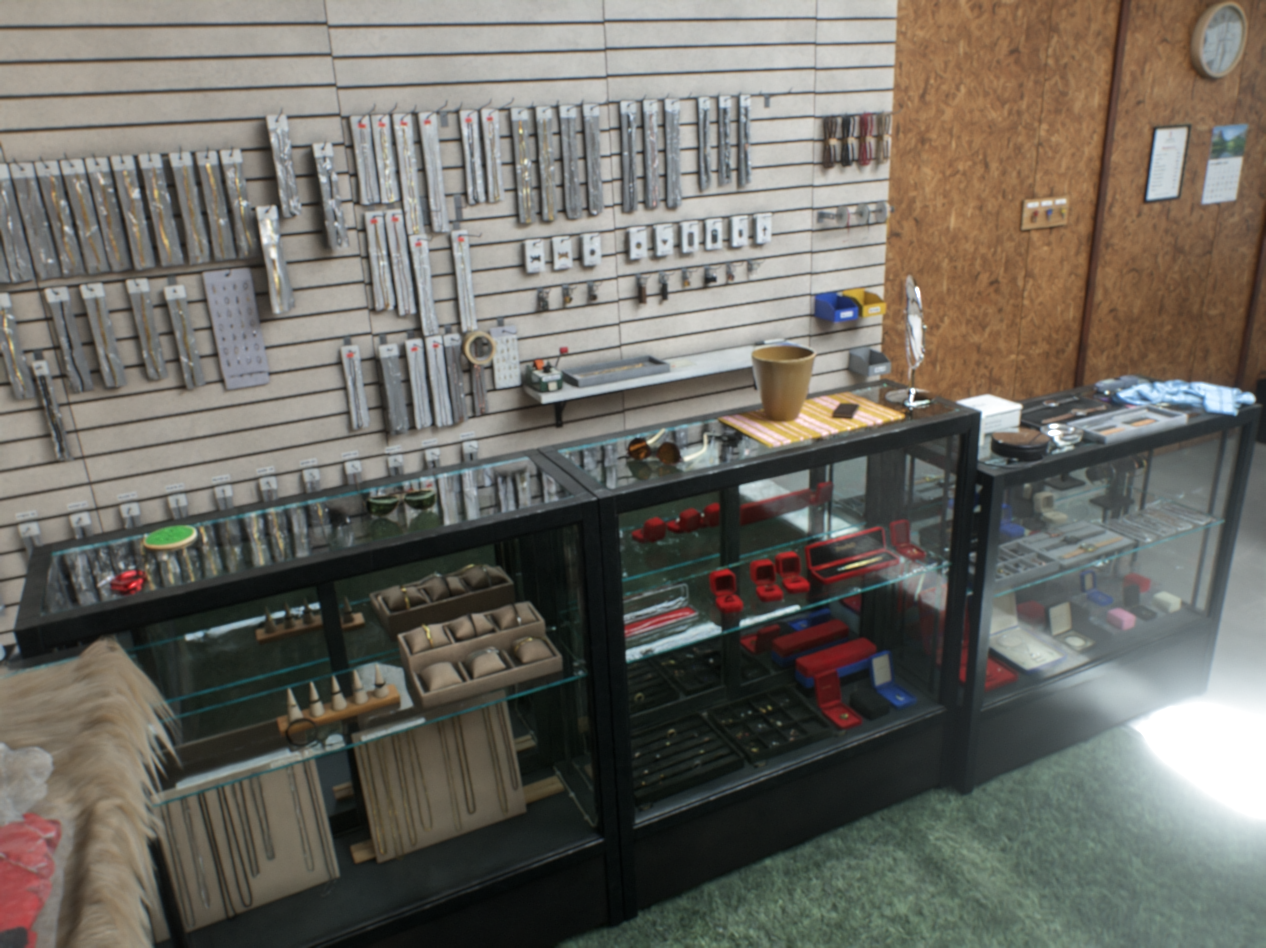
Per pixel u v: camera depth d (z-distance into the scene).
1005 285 4.132
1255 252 4.801
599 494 1.918
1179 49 4.160
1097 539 2.732
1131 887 2.329
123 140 2.544
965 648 2.834
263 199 2.733
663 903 2.343
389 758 2.148
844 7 3.351
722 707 2.596
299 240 2.807
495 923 2.121
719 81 3.230
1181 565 3.842
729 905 2.326
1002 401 2.636
